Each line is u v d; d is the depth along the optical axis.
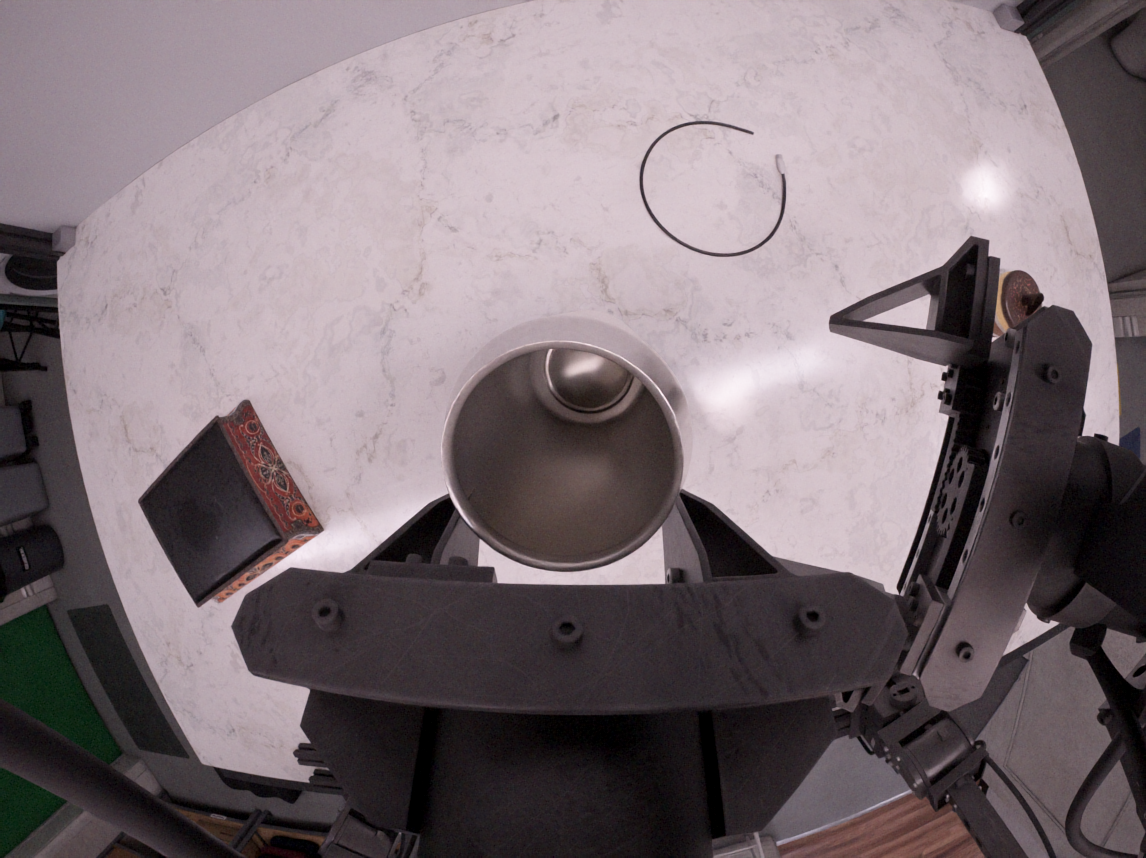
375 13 0.425
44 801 1.009
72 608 1.519
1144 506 0.064
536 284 0.523
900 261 0.488
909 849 1.405
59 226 0.517
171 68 0.362
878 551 0.536
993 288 0.107
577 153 0.499
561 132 0.497
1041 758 0.875
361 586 0.071
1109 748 0.063
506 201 0.512
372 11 0.420
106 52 0.275
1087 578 0.074
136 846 1.288
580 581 0.563
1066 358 0.076
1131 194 0.954
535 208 0.511
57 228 0.518
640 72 0.480
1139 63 0.715
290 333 0.547
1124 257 1.008
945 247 0.479
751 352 0.517
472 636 0.065
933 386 0.504
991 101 0.434
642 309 0.519
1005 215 0.461
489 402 0.175
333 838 0.412
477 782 0.063
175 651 0.636
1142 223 0.965
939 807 0.332
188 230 0.538
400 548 0.121
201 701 0.648
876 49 0.445
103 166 0.457
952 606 0.093
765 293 0.507
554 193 0.508
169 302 0.554
